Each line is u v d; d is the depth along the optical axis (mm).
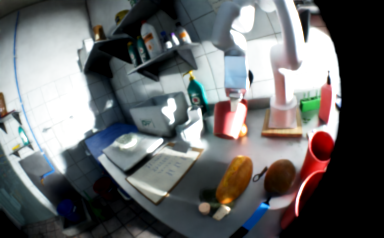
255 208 88
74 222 559
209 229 104
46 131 906
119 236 482
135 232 535
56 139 974
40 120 881
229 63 247
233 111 265
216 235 80
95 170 1195
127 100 1344
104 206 909
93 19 1286
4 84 554
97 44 753
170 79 797
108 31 1121
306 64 155
